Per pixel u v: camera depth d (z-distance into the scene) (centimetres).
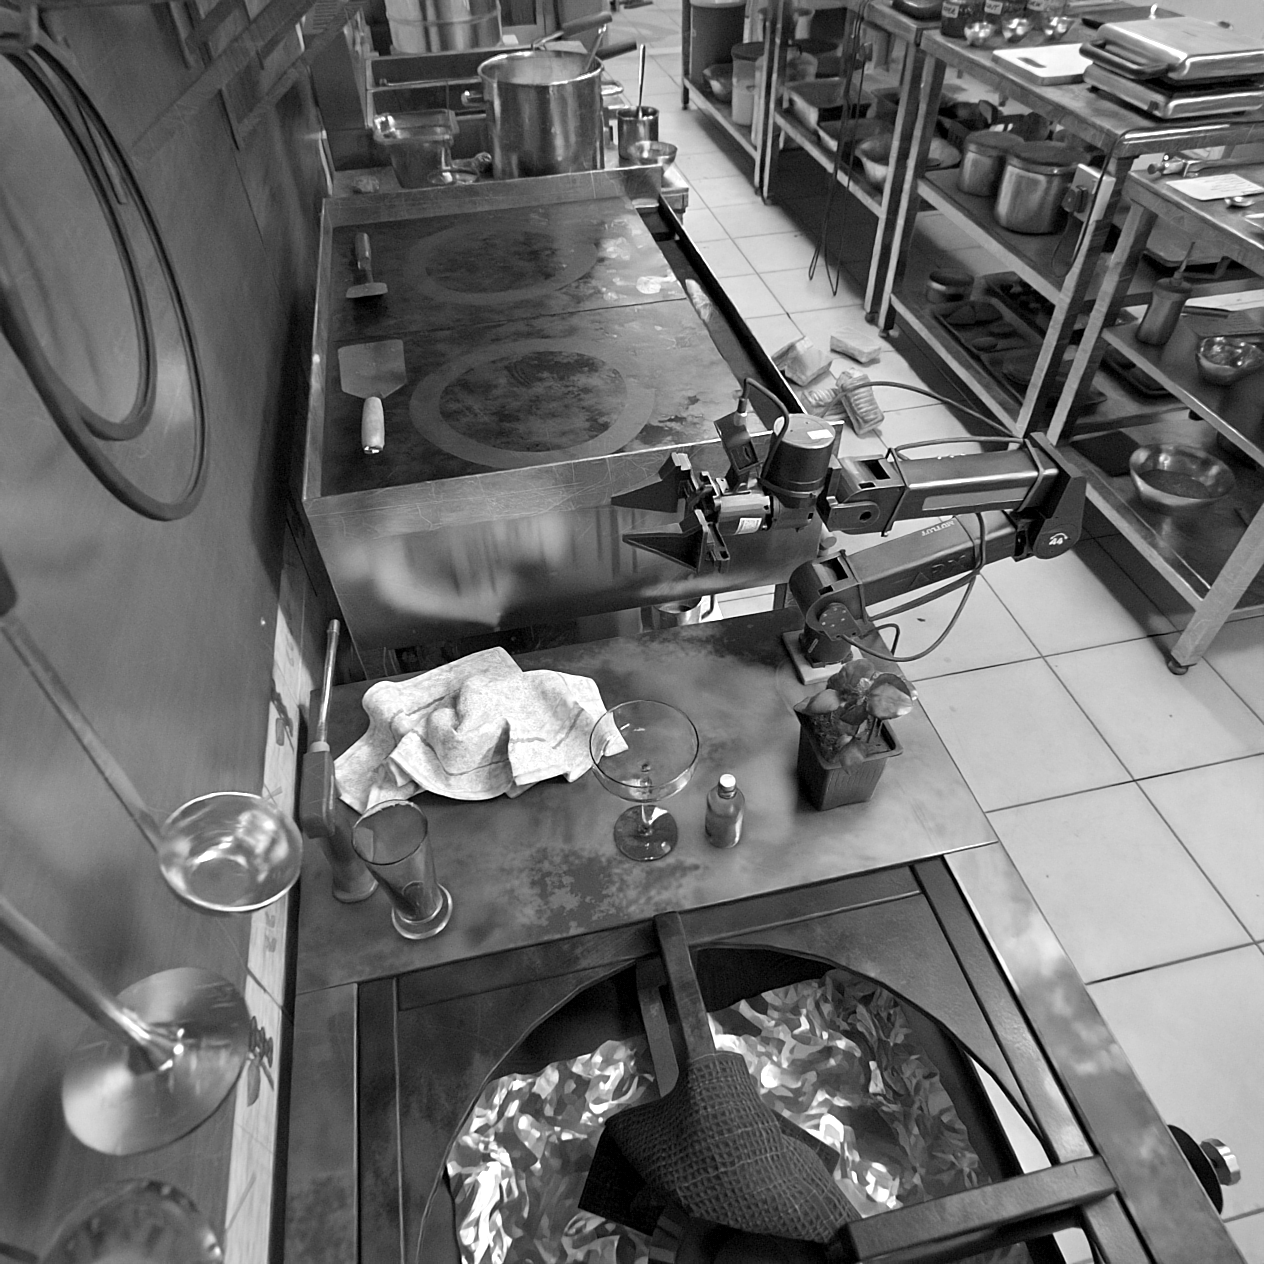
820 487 88.7
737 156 415.9
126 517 68.1
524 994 83.1
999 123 293.7
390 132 176.3
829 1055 93.3
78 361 64.4
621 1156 86.7
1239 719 178.5
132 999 43.8
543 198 166.3
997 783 169.1
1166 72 170.8
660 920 84.9
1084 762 172.0
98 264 71.3
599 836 94.7
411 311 137.5
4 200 57.6
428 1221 84.1
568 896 89.9
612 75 516.8
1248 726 177.2
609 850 93.5
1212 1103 129.6
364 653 114.0
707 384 120.3
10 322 39.4
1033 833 161.4
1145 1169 71.9
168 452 79.9
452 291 142.0
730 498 88.4
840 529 91.7
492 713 101.7
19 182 60.1
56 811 51.1
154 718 66.8
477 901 89.8
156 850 49.2
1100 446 212.3
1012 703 182.7
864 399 248.5
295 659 114.1
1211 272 207.8
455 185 161.5
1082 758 172.7
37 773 49.8
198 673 77.7
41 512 55.3
